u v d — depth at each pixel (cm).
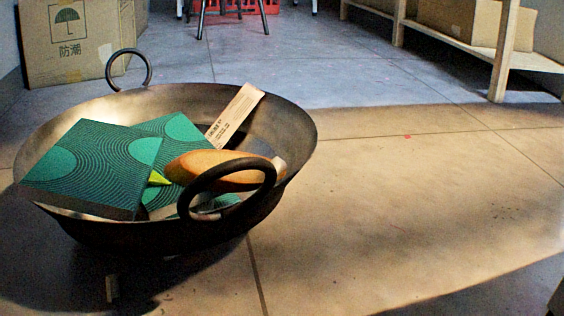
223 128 62.5
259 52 134.4
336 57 131.5
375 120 84.6
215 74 110.9
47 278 41.1
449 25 122.5
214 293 41.8
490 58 99.8
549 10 111.6
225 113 63.4
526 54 114.7
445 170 66.5
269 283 43.5
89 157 42.0
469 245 49.0
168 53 134.2
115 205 35.5
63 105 91.0
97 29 101.9
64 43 100.8
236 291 42.2
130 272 43.6
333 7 258.2
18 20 98.5
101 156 43.1
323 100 94.1
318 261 46.8
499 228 52.0
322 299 41.5
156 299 40.4
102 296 39.9
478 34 110.9
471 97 103.1
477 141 77.6
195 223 32.4
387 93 100.8
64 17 97.2
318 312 39.9
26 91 102.9
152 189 46.4
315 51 137.9
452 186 61.9
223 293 41.9
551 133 84.5
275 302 41.0
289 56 130.3
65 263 43.7
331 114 86.6
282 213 55.0
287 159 54.1
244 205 34.8
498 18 109.1
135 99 64.9
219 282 43.3
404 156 70.6
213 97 66.8
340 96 97.0
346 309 40.2
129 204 36.4
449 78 118.2
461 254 47.5
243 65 119.4
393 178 63.8
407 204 57.4
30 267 42.2
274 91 98.7
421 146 74.4
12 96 97.0
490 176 65.0
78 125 48.6
